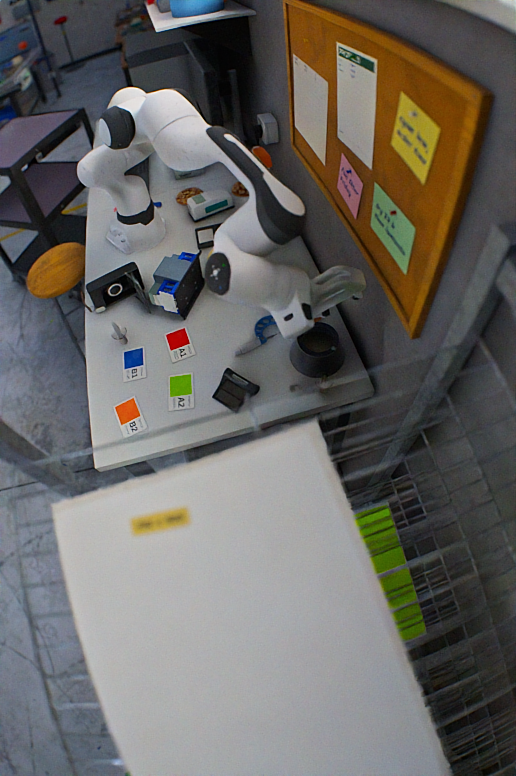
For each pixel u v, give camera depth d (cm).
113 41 543.3
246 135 165.9
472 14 26.7
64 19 446.2
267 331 111.0
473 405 58.3
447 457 71.4
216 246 69.0
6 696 133.1
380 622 33.5
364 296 93.1
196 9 89.0
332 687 30.8
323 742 27.9
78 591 36.5
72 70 532.9
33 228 186.4
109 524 39.9
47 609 157.7
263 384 103.6
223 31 100.7
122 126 70.8
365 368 107.4
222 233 70.1
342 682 31.0
